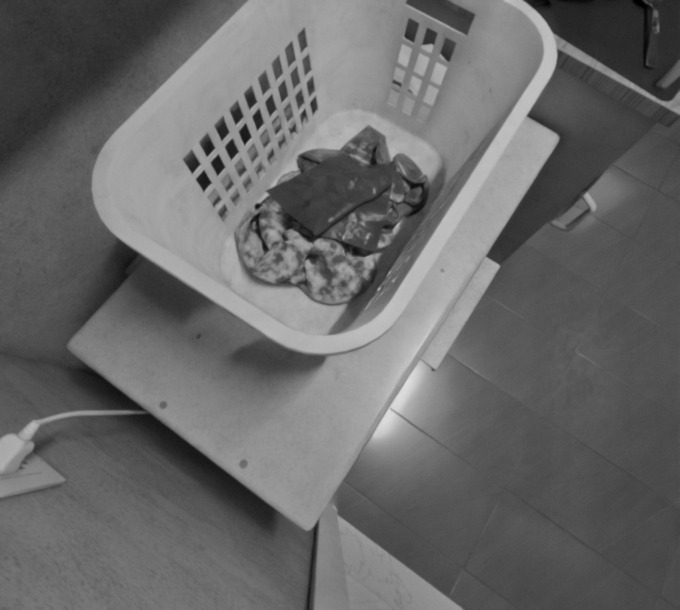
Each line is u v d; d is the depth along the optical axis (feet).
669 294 5.507
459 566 4.420
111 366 2.110
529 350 5.167
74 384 2.649
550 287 5.435
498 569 4.429
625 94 2.305
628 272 5.568
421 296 2.323
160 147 1.635
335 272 2.163
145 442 2.533
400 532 4.479
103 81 1.895
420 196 2.453
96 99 1.917
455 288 2.349
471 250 2.426
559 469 4.769
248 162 2.164
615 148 2.609
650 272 5.587
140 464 2.160
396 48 2.239
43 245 2.133
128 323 2.180
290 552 2.448
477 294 2.414
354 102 2.615
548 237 5.653
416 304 2.307
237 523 2.309
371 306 1.880
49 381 2.394
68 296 2.504
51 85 1.709
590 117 2.541
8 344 2.316
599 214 5.808
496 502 4.630
